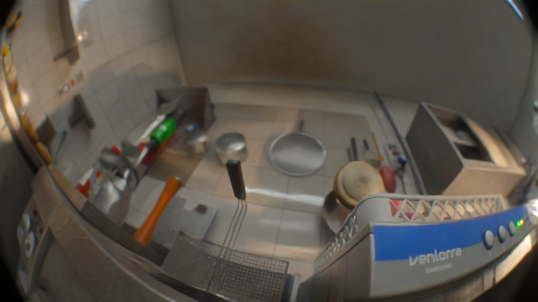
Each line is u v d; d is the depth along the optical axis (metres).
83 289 0.072
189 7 1.583
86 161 0.994
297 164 1.085
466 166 0.517
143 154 0.930
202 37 1.833
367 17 1.316
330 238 0.738
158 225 0.731
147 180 1.037
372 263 0.101
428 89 1.551
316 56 1.743
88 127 0.997
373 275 0.094
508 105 0.935
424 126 0.937
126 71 1.304
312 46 1.681
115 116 1.282
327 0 1.319
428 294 0.094
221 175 1.066
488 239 0.065
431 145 0.844
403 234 0.113
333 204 0.860
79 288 0.070
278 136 1.318
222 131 1.400
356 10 1.305
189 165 1.141
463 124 0.899
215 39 1.831
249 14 1.577
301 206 0.884
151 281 0.106
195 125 1.362
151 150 0.987
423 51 1.308
